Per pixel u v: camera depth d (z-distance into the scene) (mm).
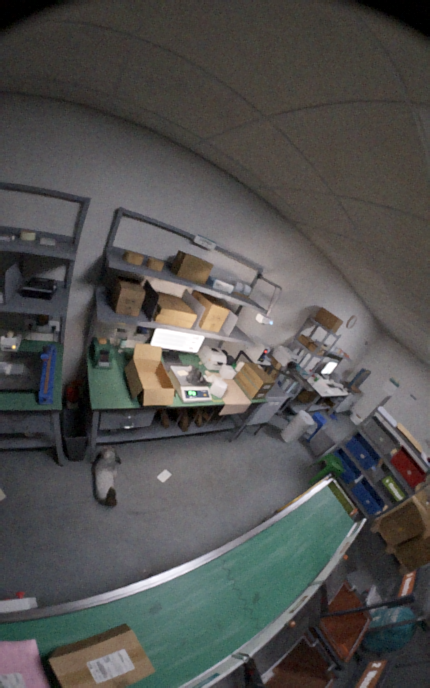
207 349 2332
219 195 1362
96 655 317
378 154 380
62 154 732
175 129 773
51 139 627
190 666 453
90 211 1087
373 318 4100
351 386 5098
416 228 618
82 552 1168
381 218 761
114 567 1190
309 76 205
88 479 1629
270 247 1906
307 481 2788
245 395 2260
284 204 1383
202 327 1775
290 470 2832
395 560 2068
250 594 791
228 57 209
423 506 2204
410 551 1870
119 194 1090
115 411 1489
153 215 1300
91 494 1544
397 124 215
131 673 306
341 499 2017
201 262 1469
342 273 2522
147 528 1540
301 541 1141
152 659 440
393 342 4807
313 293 2664
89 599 547
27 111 410
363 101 207
